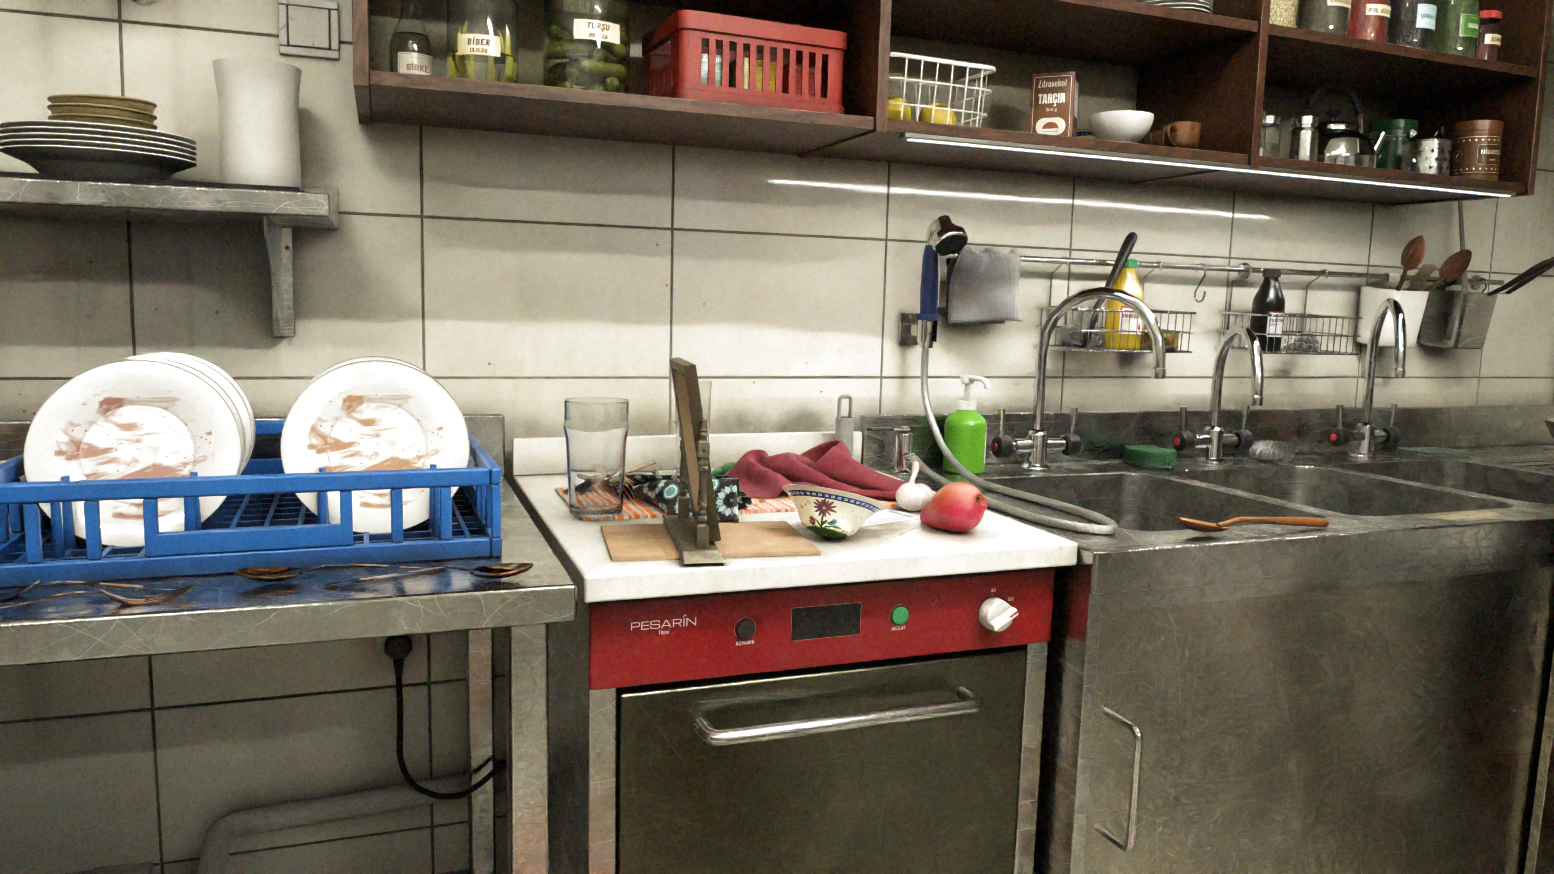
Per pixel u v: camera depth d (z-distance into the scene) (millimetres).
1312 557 1393
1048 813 1364
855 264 1866
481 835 1669
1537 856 1674
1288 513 1627
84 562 995
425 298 1619
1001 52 1910
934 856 1310
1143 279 2081
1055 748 1347
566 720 1273
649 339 1752
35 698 1498
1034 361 2024
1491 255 2438
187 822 1591
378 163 1571
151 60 1451
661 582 1106
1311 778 1496
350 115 1549
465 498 1398
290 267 1543
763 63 1504
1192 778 1415
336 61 1533
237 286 1525
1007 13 1675
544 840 1090
